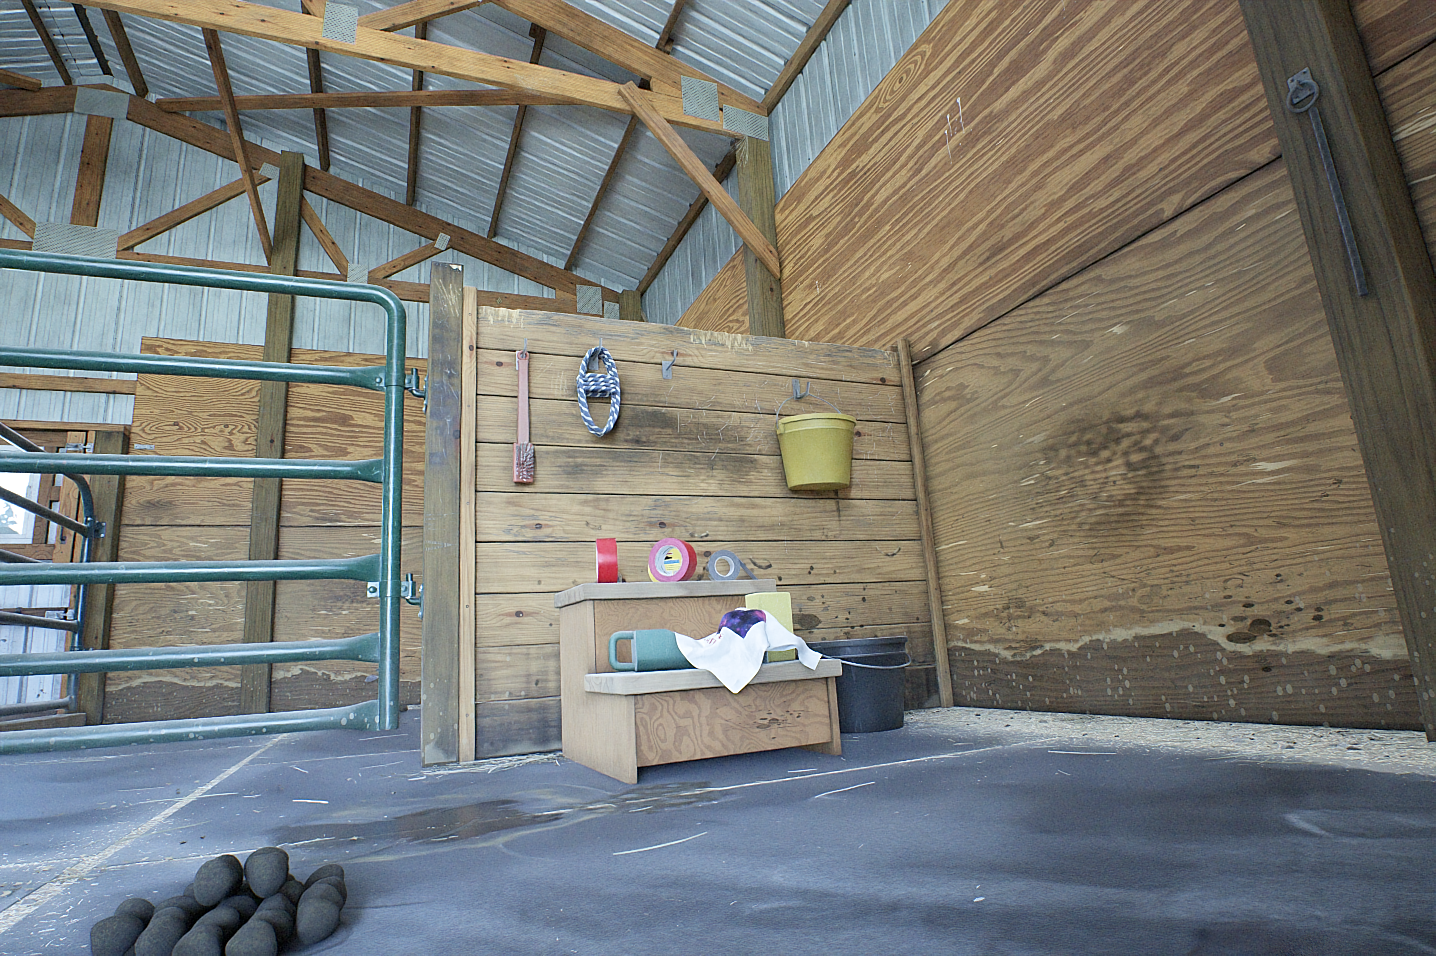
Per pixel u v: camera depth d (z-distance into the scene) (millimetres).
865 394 2732
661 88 3805
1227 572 1721
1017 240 2349
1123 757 1399
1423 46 1382
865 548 2584
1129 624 1952
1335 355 1524
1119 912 654
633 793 1386
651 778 1541
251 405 4893
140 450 4590
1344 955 530
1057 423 2190
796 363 2646
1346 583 1494
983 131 2497
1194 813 962
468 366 2168
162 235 4959
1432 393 1275
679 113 3813
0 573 1658
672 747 1544
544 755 1979
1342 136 1410
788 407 2591
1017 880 762
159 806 1498
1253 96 1684
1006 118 2401
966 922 661
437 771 1799
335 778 1784
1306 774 1125
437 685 1948
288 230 5114
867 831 1004
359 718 1888
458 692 1965
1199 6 1804
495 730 2000
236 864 749
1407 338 1310
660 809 1232
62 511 4266
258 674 4473
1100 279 2064
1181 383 1839
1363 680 1459
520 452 2142
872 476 2663
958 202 2604
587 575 2192
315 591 4801
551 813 1251
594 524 2234
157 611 4442
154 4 2930
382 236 5541
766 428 2538
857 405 2707
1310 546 1559
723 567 2364
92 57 4862
